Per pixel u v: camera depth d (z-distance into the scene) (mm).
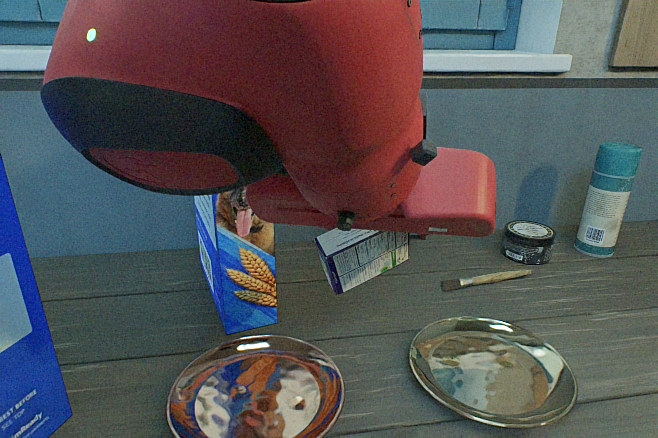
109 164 220
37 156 734
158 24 164
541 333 614
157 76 178
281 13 139
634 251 851
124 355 560
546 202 939
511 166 892
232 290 578
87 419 468
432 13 854
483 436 457
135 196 787
